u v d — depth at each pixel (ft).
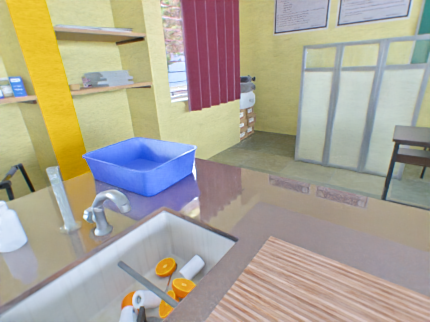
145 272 2.637
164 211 2.670
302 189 2.821
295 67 13.898
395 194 8.122
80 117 8.595
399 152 6.647
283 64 14.248
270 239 2.051
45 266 1.903
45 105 6.132
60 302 1.929
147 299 2.147
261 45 14.650
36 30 5.691
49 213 2.635
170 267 2.599
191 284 2.308
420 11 10.119
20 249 2.109
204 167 3.596
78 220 2.478
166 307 2.179
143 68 8.745
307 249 1.920
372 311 1.418
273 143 13.950
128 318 2.066
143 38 8.166
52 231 2.327
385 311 1.414
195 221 2.396
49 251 2.063
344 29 11.898
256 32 14.564
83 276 2.050
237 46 11.937
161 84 9.006
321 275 1.676
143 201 2.767
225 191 2.881
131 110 10.053
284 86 14.657
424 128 6.589
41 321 1.836
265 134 15.783
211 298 1.562
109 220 2.449
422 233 2.016
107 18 8.678
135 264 2.500
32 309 1.769
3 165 7.094
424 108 11.089
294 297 1.531
